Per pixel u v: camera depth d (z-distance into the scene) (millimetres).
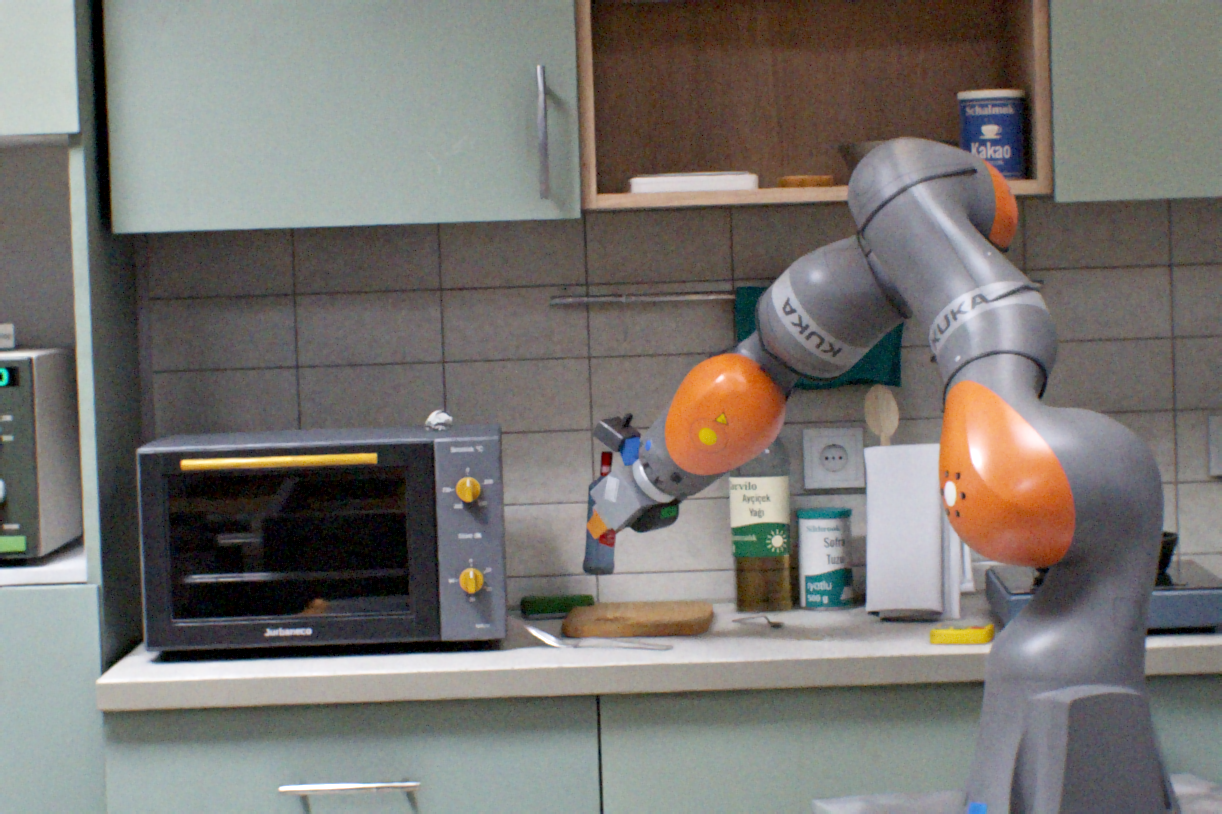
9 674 4174
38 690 4175
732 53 4568
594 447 4608
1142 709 3510
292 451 4147
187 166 4264
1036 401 3600
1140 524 3579
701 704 4054
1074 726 3495
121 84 4259
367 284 4596
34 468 4204
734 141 4574
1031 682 3561
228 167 4264
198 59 4258
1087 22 4259
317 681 4024
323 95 4260
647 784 4058
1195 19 4260
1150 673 4027
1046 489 3529
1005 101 4320
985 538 3553
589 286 4597
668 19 4566
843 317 3902
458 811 4059
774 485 4501
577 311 4599
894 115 4573
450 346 4600
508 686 4025
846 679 4026
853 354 3942
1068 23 4259
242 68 4258
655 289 4598
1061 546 3557
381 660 4126
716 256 4596
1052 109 4273
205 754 4054
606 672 4025
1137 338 4603
